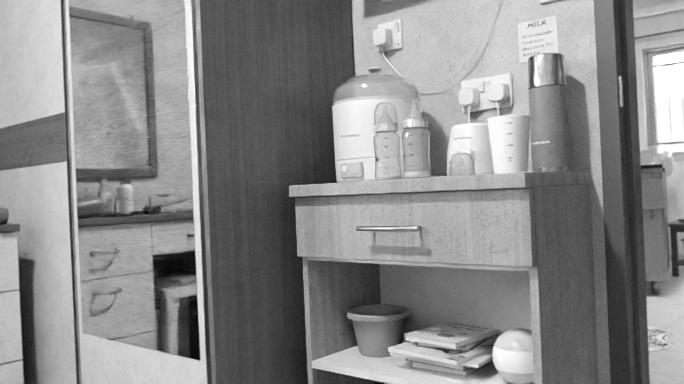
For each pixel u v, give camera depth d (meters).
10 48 2.274
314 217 1.570
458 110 1.693
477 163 1.435
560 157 1.406
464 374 1.428
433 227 1.343
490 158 1.439
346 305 1.731
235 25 1.562
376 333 1.606
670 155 5.690
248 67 1.590
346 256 1.505
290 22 1.712
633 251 1.449
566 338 1.315
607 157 1.438
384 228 1.374
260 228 1.602
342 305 1.718
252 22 1.606
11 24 2.264
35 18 2.134
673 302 4.049
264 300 1.604
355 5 1.915
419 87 1.772
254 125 1.599
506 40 1.597
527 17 1.558
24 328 2.259
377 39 1.812
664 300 4.130
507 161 1.242
